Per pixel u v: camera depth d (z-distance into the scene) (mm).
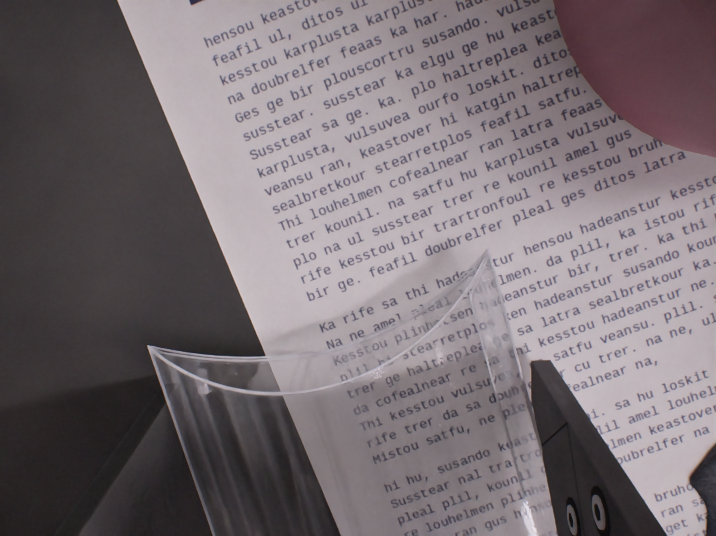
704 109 87
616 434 154
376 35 142
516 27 141
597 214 147
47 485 158
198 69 143
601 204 146
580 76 143
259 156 146
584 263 148
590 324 150
